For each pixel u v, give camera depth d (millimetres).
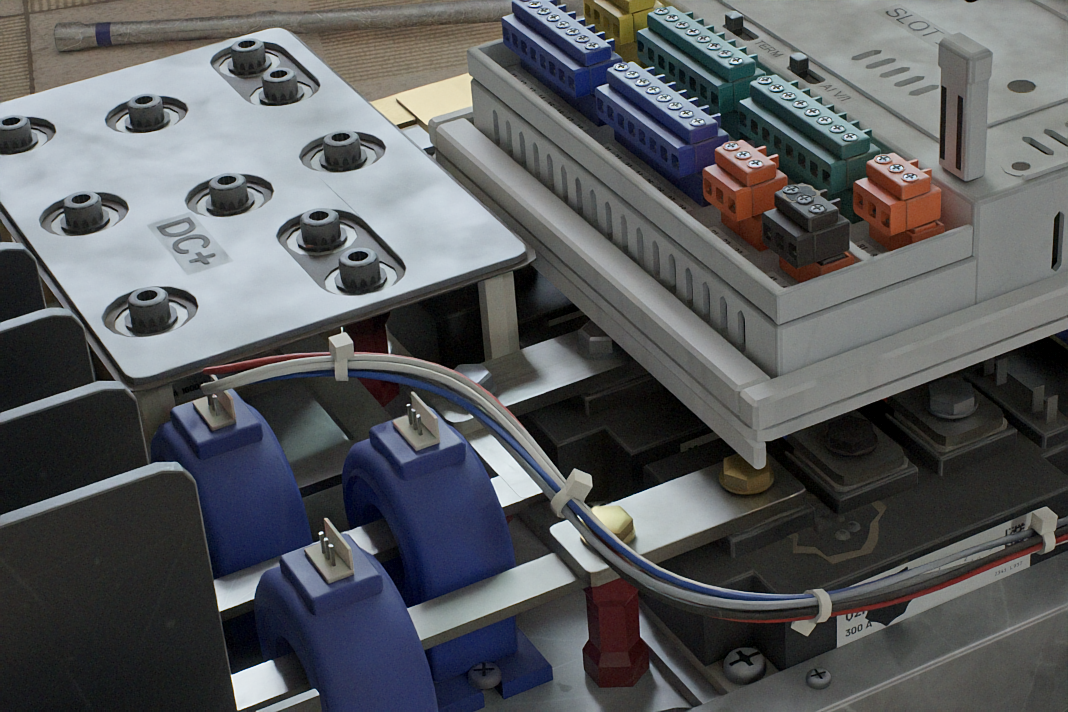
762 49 590
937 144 542
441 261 573
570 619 549
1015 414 552
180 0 1302
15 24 1290
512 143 608
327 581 473
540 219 579
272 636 496
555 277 582
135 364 542
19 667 432
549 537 570
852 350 519
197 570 441
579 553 508
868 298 516
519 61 624
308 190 608
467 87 715
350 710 469
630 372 572
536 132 592
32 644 431
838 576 511
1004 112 553
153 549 434
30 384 481
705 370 520
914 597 507
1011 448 547
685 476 529
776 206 515
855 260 515
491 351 590
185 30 1242
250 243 586
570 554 508
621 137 580
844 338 518
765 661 517
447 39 1235
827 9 608
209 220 598
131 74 674
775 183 528
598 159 563
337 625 472
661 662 529
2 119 645
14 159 634
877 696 508
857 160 534
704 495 523
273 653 500
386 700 472
